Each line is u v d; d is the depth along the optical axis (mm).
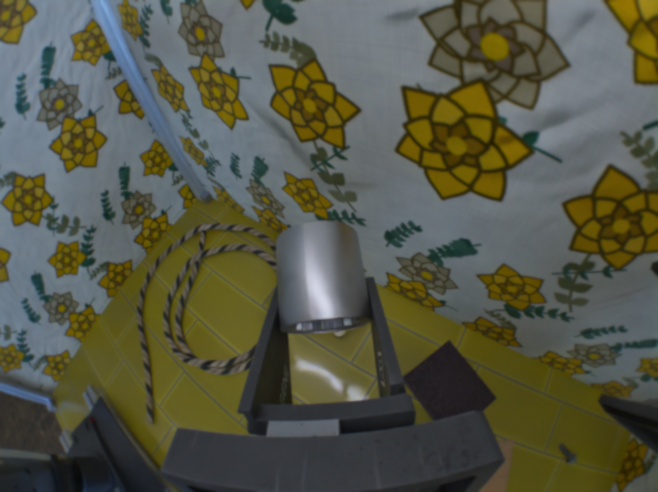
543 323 231
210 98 263
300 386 323
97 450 223
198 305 401
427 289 323
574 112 94
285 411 79
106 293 407
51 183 255
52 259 289
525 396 271
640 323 136
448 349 305
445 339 335
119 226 396
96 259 370
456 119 144
